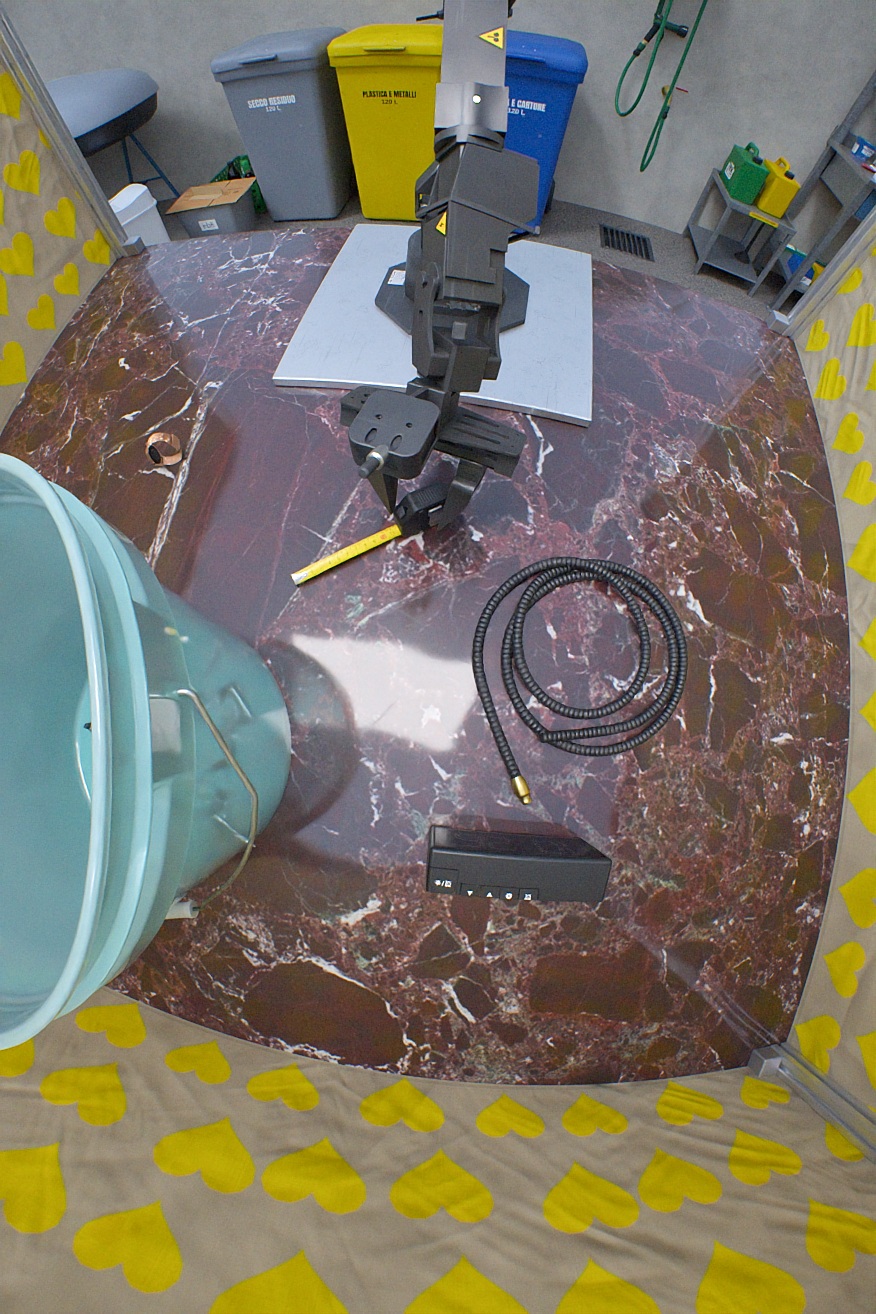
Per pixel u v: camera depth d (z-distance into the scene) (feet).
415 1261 0.457
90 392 1.521
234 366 1.543
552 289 1.616
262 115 3.220
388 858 1.256
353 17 2.565
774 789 1.322
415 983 1.187
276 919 1.207
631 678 1.371
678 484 1.505
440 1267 0.446
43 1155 0.425
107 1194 0.414
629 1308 0.320
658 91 3.150
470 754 1.317
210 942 1.179
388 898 1.234
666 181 4.605
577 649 1.381
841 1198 0.442
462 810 1.288
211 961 1.167
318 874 1.239
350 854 1.254
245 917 1.202
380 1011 1.165
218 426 1.487
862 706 1.318
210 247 1.714
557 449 1.505
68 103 2.158
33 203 1.034
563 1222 0.570
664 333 1.660
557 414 1.491
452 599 1.394
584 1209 0.606
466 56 0.416
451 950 1.211
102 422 1.490
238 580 1.384
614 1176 0.708
